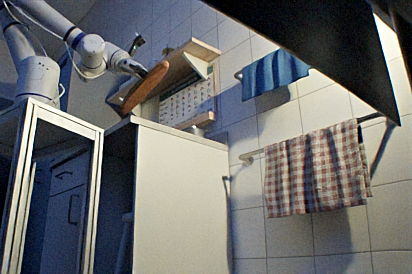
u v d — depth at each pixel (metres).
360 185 1.025
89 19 3.698
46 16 1.569
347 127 1.105
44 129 1.318
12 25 1.672
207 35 1.967
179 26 2.226
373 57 0.587
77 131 1.232
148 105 2.329
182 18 2.217
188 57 1.832
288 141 1.288
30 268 2.189
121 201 1.751
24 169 1.050
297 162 1.236
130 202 1.777
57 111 1.181
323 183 1.130
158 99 2.243
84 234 1.182
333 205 1.092
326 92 1.285
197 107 1.879
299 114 1.368
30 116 1.108
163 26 2.392
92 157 1.267
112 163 1.781
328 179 1.123
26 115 1.089
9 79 4.243
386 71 0.609
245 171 1.535
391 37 1.102
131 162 1.844
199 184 1.490
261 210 1.422
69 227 1.701
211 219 1.475
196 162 1.514
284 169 1.277
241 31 1.744
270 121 1.481
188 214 1.417
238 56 1.725
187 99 1.967
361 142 1.078
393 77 1.073
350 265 1.070
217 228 1.479
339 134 1.125
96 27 3.470
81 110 2.326
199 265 1.380
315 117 1.306
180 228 1.377
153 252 1.285
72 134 1.243
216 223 1.484
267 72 1.434
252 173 1.501
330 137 1.151
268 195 1.310
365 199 1.007
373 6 0.669
